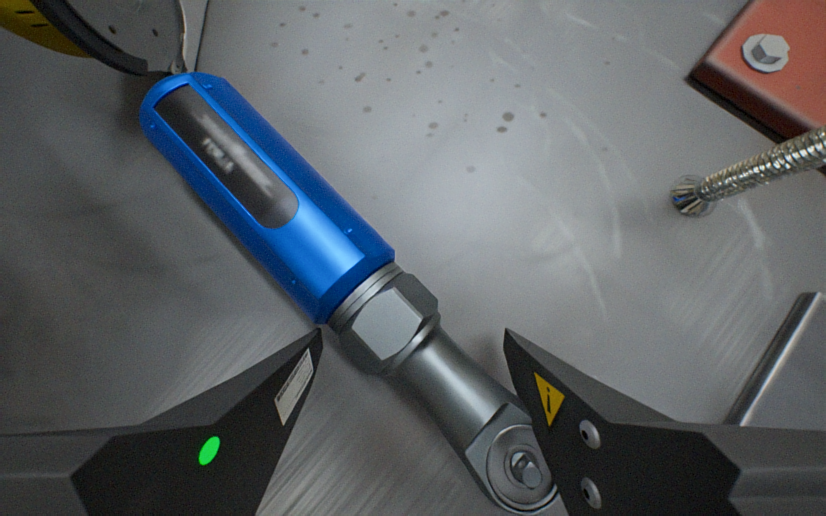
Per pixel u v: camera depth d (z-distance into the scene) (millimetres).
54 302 138
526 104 153
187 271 140
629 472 60
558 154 147
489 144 149
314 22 164
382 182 146
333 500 121
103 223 145
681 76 154
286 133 152
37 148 153
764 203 141
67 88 160
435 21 163
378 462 124
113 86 159
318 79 158
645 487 57
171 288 139
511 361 112
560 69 156
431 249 140
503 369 129
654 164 145
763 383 121
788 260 135
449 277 137
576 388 78
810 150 95
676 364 128
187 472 58
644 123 149
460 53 159
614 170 145
